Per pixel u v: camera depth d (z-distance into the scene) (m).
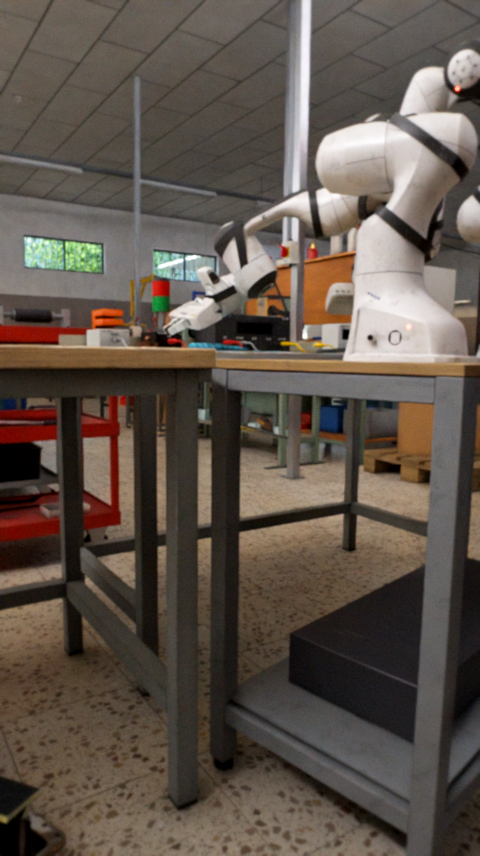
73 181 11.287
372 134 0.918
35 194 12.219
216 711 1.085
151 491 1.285
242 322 1.856
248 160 9.986
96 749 1.150
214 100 7.645
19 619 1.716
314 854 0.907
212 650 1.078
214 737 1.096
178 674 0.962
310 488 3.500
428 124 0.880
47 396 0.797
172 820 0.973
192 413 0.921
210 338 1.836
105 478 3.709
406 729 0.955
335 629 1.133
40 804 1.002
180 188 9.947
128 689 1.364
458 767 0.892
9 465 2.845
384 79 6.955
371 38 6.042
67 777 1.070
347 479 2.344
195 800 1.010
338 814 0.990
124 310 13.849
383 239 0.924
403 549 2.398
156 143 9.210
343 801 1.020
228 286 1.470
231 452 1.020
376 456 3.940
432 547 0.756
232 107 7.834
